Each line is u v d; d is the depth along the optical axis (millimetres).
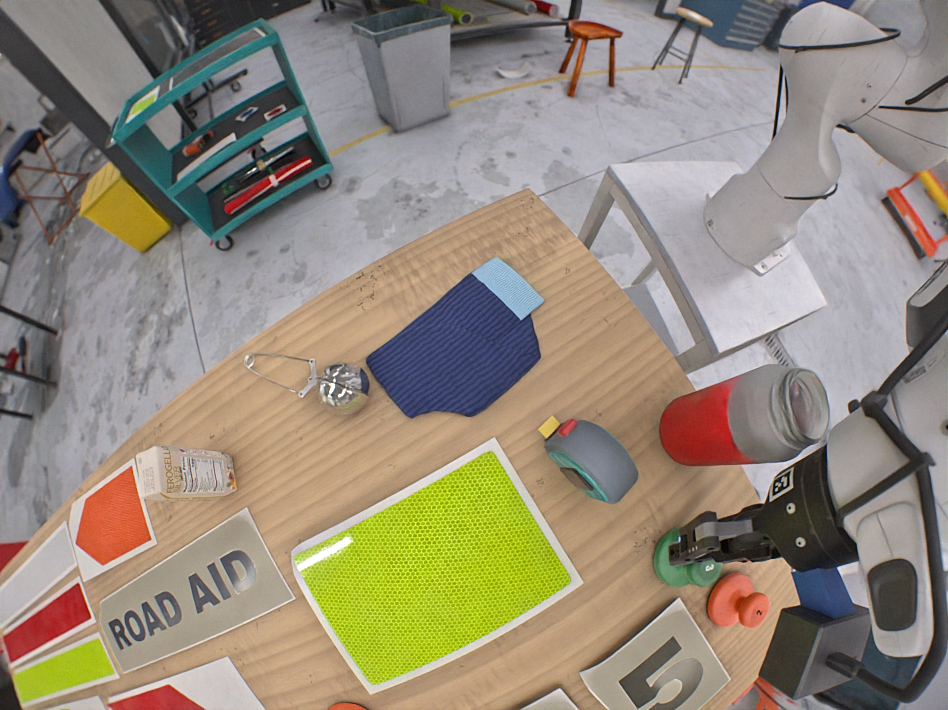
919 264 1508
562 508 279
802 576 116
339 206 1422
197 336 1249
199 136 987
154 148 842
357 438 297
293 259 1343
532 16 1757
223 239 1296
